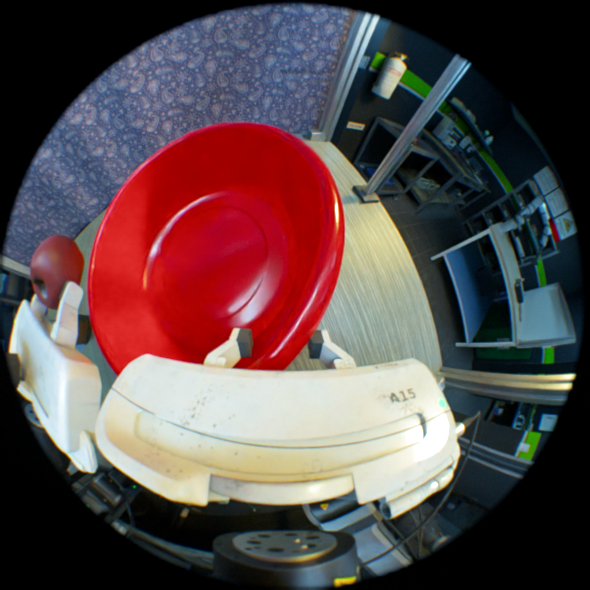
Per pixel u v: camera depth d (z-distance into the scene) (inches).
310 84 8.07
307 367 11.14
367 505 3.07
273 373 3.21
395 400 2.50
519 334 18.75
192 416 2.07
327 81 7.48
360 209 14.32
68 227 6.94
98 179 6.70
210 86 5.51
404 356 12.24
